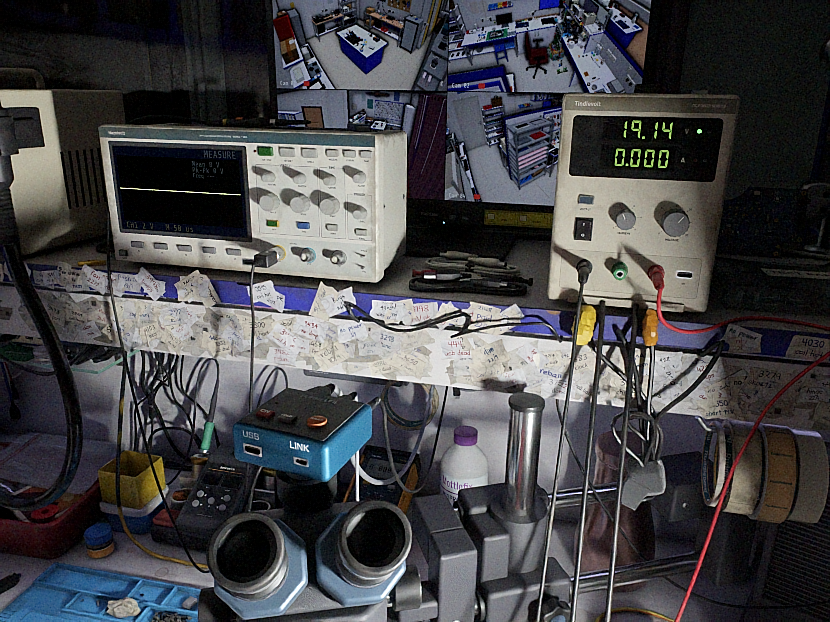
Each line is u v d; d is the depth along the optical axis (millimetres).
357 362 718
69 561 962
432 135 877
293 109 913
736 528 704
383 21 849
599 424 1008
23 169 775
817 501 606
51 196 816
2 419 1313
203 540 970
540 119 838
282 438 456
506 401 1034
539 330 652
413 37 846
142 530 1015
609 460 877
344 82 885
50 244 822
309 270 705
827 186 851
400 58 857
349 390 1097
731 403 630
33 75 869
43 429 1294
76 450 785
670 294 619
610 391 656
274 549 370
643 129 582
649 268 614
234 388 1153
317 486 485
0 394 1293
